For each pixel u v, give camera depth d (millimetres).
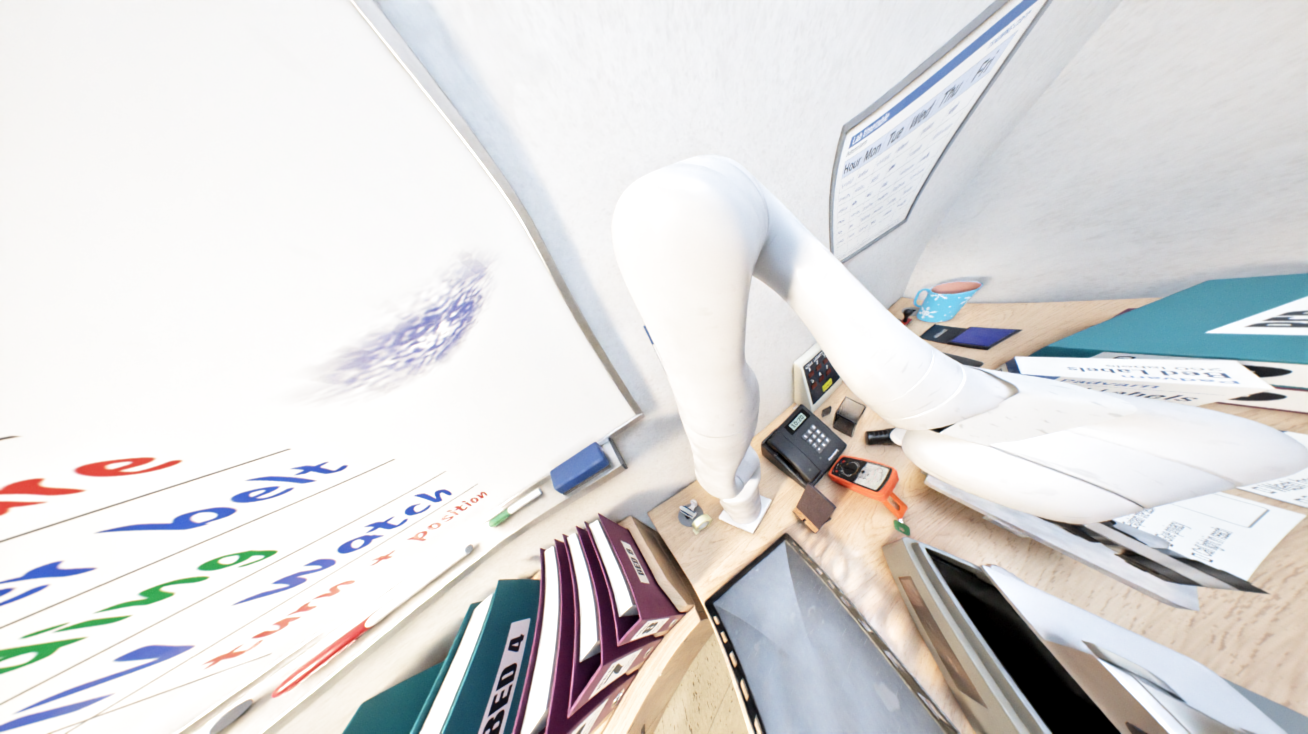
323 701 508
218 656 384
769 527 613
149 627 342
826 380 804
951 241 901
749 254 129
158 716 393
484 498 439
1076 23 672
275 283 242
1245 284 665
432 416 330
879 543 505
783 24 351
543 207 297
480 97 245
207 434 276
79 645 331
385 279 255
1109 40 718
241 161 221
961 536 495
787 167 448
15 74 206
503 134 255
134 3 204
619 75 280
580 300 395
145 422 265
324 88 218
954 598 361
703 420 257
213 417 272
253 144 219
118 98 210
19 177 215
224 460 288
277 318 251
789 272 184
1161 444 167
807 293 183
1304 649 444
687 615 575
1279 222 729
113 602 322
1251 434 163
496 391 367
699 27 304
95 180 218
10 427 254
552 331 380
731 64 332
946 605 373
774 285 205
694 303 152
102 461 271
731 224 115
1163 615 451
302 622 405
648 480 692
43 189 217
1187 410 164
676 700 907
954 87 576
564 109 268
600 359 441
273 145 221
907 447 218
